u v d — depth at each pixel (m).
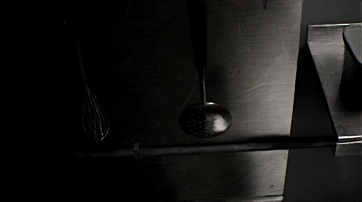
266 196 1.105
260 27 0.777
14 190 1.112
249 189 1.087
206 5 0.749
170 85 0.868
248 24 0.773
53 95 0.890
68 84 0.870
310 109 0.911
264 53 0.814
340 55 0.758
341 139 0.620
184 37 0.794
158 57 0.824
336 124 0.638
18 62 0.835
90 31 0.787
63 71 0.849
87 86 0.811
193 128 0.851
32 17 0.768
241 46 0.804
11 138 0.979
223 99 0.891
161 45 0.806
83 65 0.762
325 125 0.941
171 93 0.882
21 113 0.926
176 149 0.970
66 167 1.042
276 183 1.070
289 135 0.957
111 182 1.076
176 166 1.031
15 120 0.940
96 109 0.914
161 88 0.874
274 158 1.008
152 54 0.820
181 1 0.745
